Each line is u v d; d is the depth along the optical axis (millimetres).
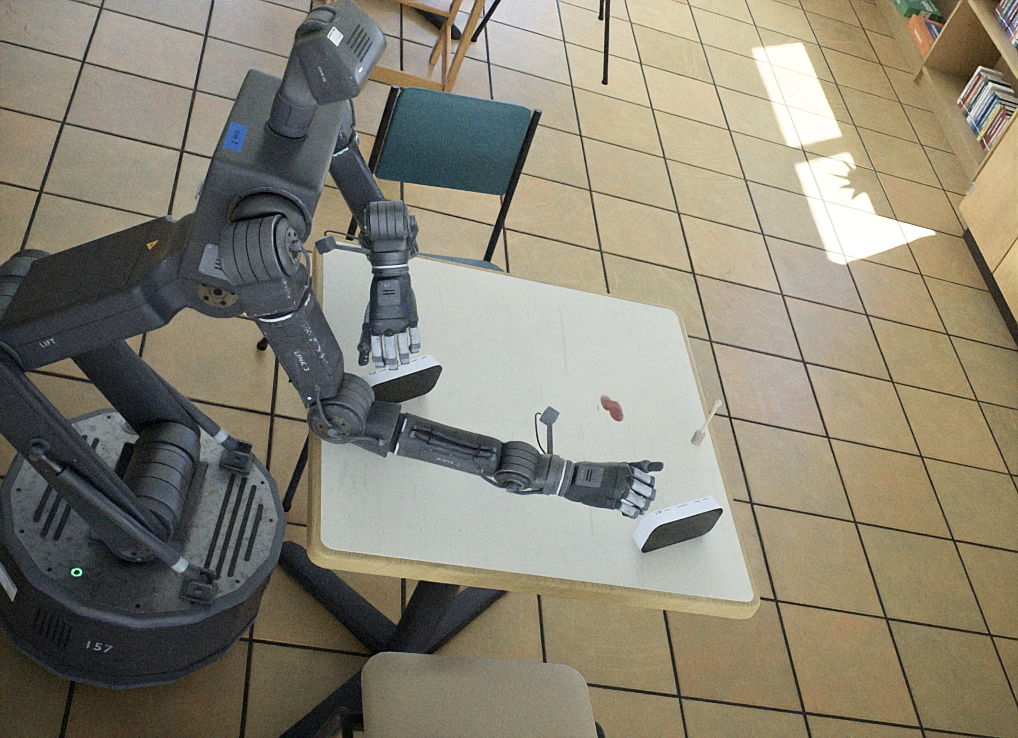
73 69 4097
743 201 4992
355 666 2921
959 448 4343
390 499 2296
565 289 2914
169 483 2642
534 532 2362
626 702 3116
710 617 3406
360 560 2182
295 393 3448
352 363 2505
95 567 2574
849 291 4801
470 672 2469
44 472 2469
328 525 2207
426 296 2725
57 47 4148
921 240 5276
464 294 2775
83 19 4306
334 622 2984
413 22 5069
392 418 2294
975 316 4998
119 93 4094
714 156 5162
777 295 4610
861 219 5223
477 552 2281
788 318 4531
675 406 2759
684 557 2452
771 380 4240
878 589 3714
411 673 2420
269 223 2096
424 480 2357
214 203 2175
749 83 5739
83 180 3747
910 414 4382
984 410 4558
